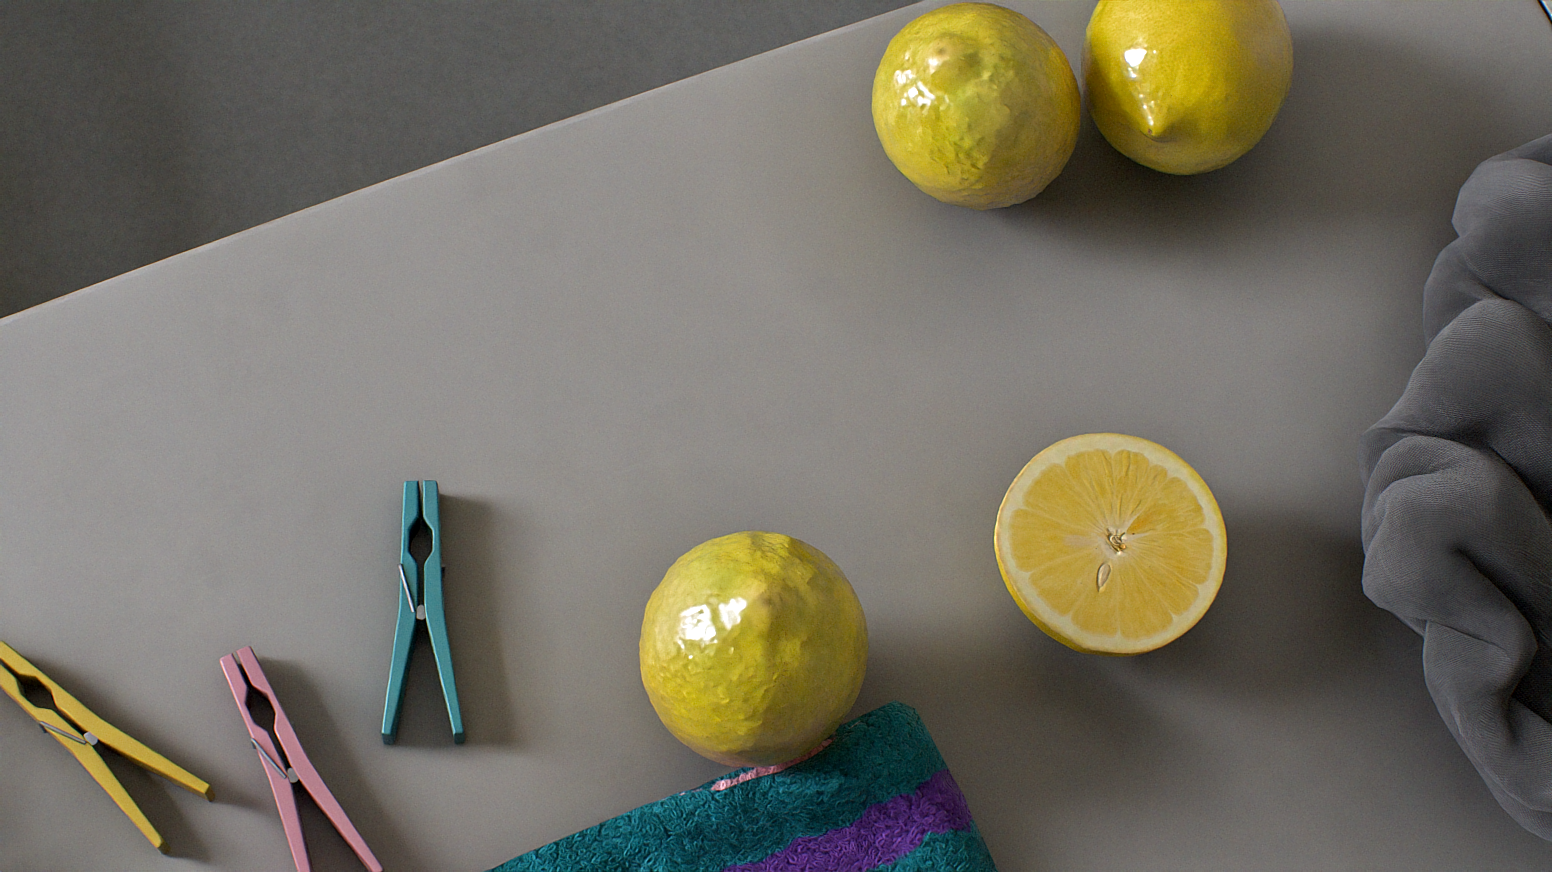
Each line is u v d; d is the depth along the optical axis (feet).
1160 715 2.241
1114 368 2.365
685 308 2.355
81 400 2.275
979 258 2.398
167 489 2.249
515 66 5.827
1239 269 2.416
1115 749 2.226
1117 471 2.203
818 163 2.423
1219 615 2.281
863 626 2.064
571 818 2.166
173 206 5.629
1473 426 2.168
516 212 2.379
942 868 2.118
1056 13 2.509
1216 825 2.206
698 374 2.331
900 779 2.128
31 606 2.198
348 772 2.166
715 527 2.276
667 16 5.908
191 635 2.200
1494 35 2.546
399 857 2.141
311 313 2.324
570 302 2.348
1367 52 2.523
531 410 2.305
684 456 2.299
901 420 2.329
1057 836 2.192
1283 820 2.212
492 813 2.162
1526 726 2.127
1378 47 2.527
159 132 5.696
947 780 2.154
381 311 2.330
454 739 2.169
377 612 2.222
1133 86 2.280
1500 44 2.542
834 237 2.394
